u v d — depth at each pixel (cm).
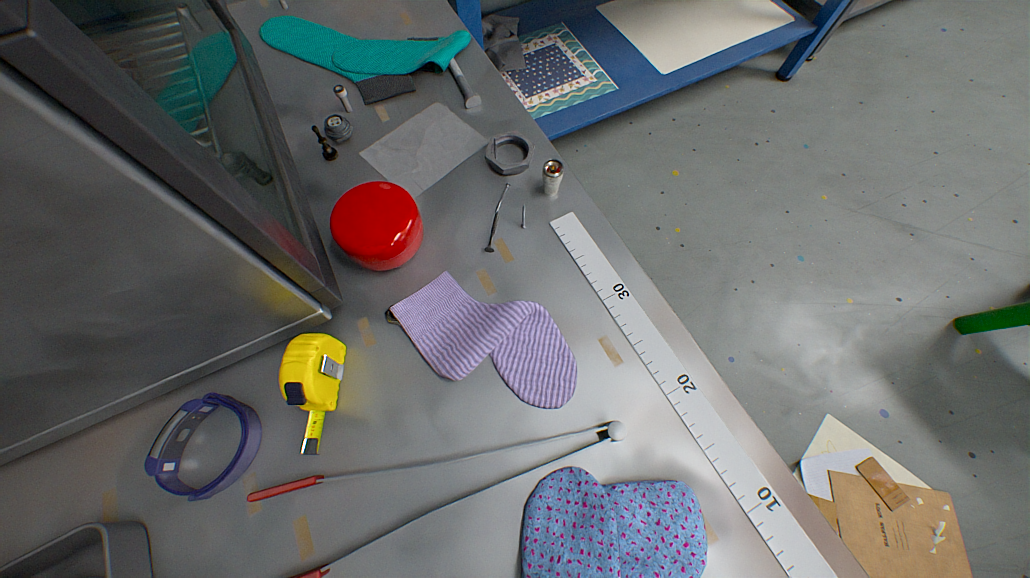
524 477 31.4
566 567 26.9
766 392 110.8
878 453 104.0
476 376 34.9
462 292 37.8
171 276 22.4
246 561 29.3
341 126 44.2
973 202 137.4
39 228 17.1
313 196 43.3
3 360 22.0
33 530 30.3
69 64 13.5
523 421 33.2
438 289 38.0
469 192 43.3
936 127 152.1
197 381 34.8
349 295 38.2
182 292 23.8
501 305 35.5
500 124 47.6
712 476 31.4
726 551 29.3
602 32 144.2
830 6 138.5
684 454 32.1
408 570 28.9
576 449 32.3
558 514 29.3
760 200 138.6
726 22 145.8
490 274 39.1
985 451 104.3
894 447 104.7
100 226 18.1
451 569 28.9
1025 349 115.6
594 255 39.8
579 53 139.3
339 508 30.6
